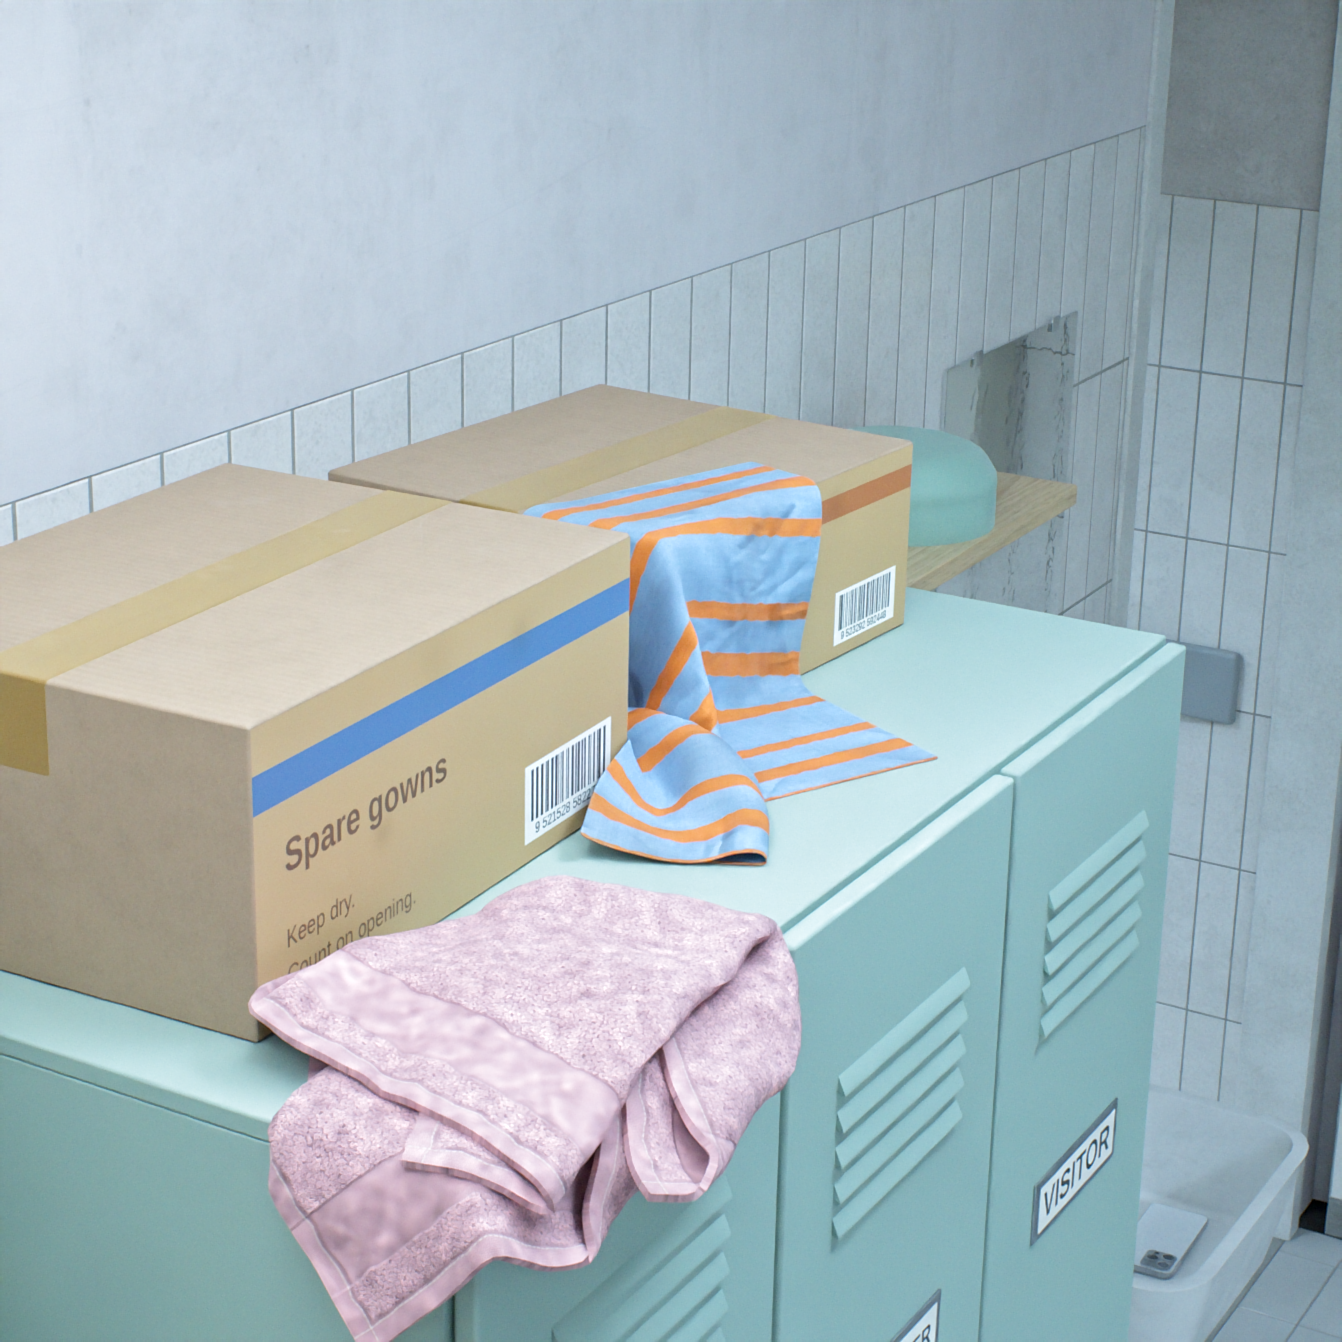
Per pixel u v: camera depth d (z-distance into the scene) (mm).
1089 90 3038
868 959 1542
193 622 1419
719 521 1713
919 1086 1634
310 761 1332
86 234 1701
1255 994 4594
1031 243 2976
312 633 1407
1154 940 1980
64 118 1666
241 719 1290
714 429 1917
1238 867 4608
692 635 1656
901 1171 1632
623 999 1310
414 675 1402
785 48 2425
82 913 1364
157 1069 1309
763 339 2488
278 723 1303
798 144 2478
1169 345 4421
